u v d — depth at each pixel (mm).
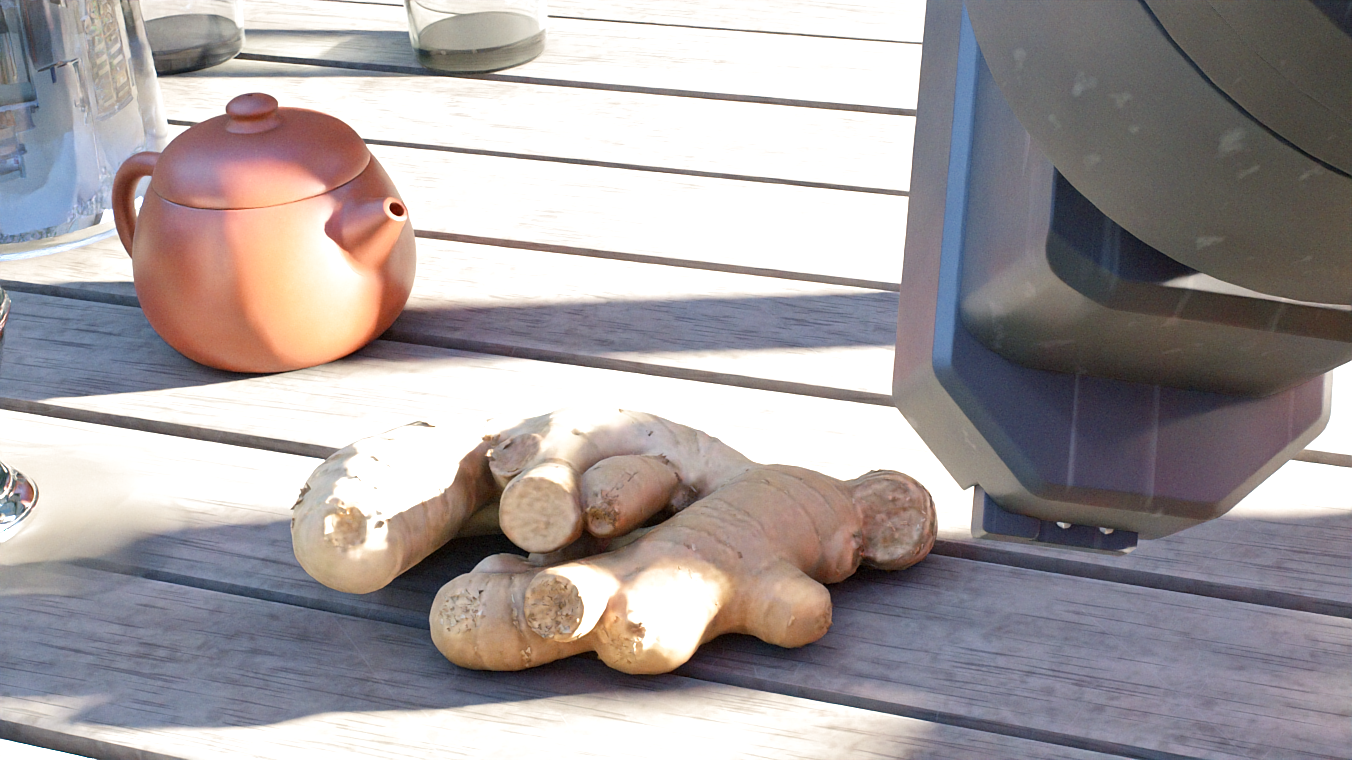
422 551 676
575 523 656
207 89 1090
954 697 639
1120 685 639
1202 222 281
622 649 645
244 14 1178
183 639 689
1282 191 264
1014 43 285
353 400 812
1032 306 324
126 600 709
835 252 887
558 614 640
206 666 676
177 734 648
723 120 1012
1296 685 633
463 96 1059
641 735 632
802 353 818
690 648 648
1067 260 310
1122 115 272
